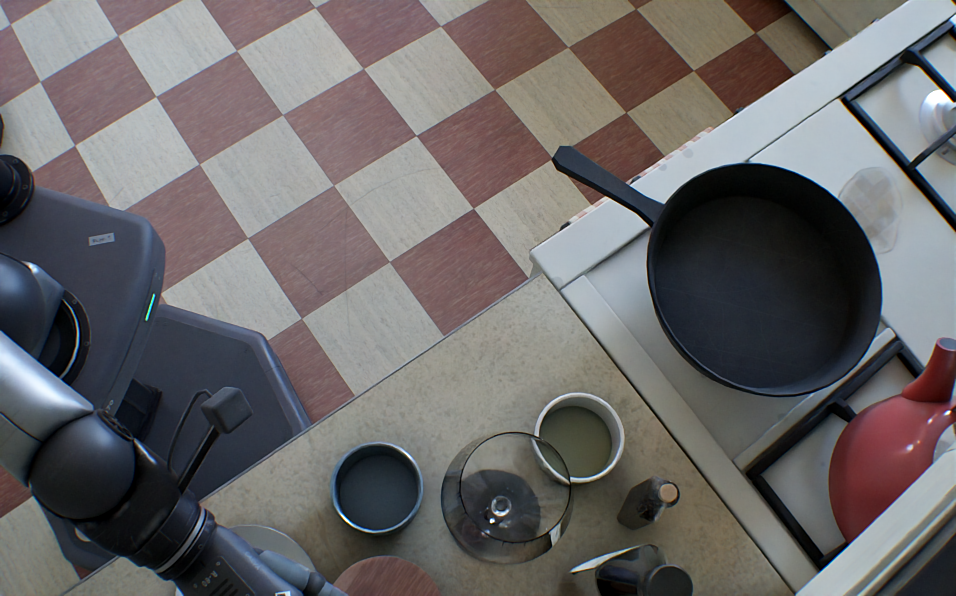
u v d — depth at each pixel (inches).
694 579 33.68
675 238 37.38
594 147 81.21
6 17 82.18
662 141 82.00
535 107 82.27
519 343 36.60
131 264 35.29
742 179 37.53
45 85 79.63
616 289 38.30
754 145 41.07
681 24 87.09
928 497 14.29
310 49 82.84
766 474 35.88
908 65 44.05
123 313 34.58
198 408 60.20
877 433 32.21
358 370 72.25
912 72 43.91
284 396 61.06
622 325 37.42
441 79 82.62
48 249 35.23
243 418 22.85
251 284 74.16
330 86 81.53
